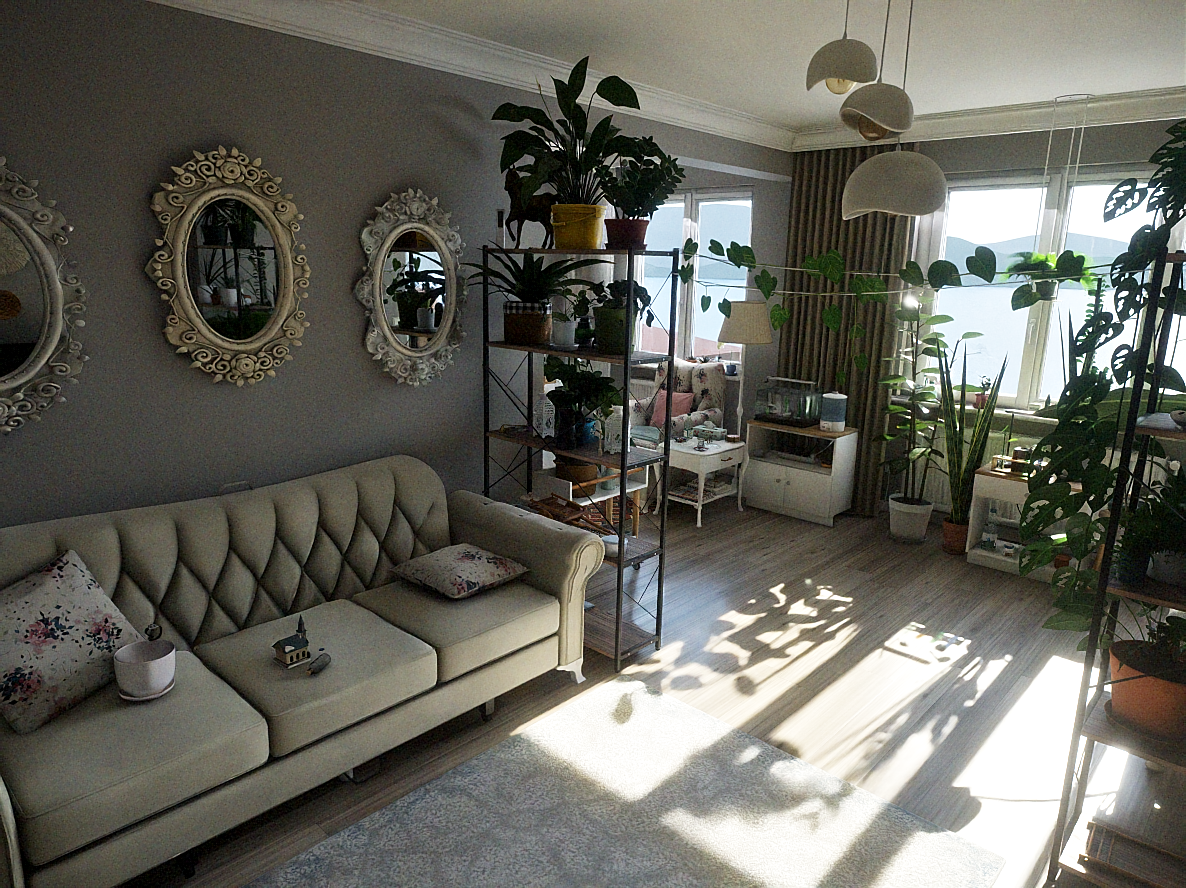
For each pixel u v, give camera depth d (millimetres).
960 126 4812
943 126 4874
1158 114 4167
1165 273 4561
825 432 5375
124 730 2223
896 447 5742
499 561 3248
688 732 3013
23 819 1911
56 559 2468
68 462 2645
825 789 2704
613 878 2292
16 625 2270
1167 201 1965
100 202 2588
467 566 3168
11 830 1876
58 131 2474
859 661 3609
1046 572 4577
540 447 3585
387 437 3546
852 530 5410
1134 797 2721
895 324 4990
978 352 4911
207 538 2799
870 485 5604
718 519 5576
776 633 3864
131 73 2592
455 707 2872
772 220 6155
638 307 3428
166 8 2634
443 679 2803
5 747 2144
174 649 2405
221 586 2867
